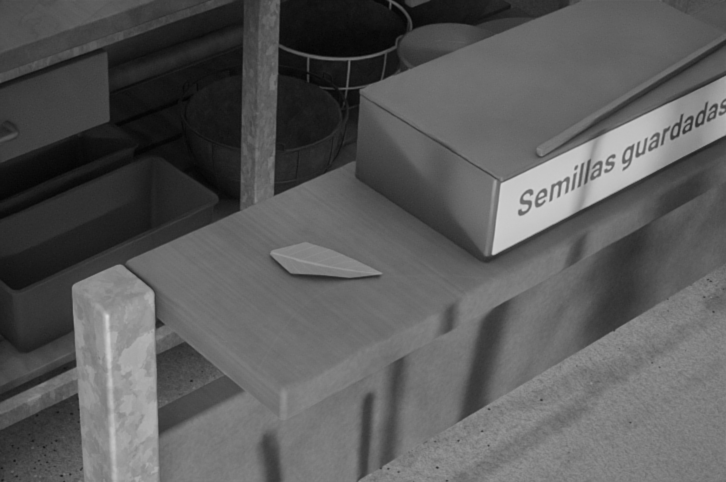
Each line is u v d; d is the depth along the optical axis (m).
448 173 0.802
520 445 2.804
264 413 0.890
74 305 0.779
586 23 0.905
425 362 0.977
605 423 2.862
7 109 2.176
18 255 2.646
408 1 2.649
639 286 1.118
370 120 0.834
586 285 1.066
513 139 0.800
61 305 2.546
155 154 3.041
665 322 3.107
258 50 2.463
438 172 0.807
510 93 0.837
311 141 3.029
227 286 0.779
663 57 0.878
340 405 0.937
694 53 0.876
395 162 0.831
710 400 2.927
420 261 0.804
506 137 0.802
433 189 0.815
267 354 0.740
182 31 3.532
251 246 0.807
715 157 0.899
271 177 2.621
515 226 0.807
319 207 0.838
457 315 0.788
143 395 0.804
